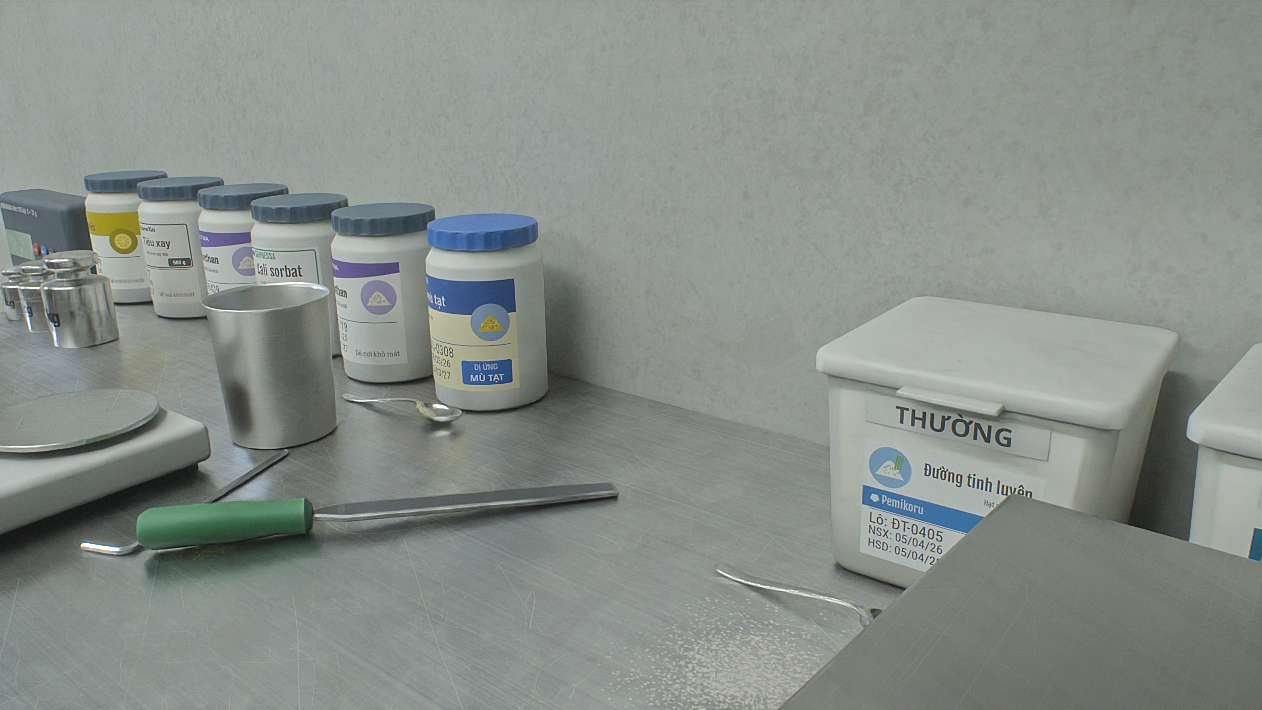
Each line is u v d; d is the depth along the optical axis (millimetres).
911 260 654
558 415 796
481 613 514
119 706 443
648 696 445
